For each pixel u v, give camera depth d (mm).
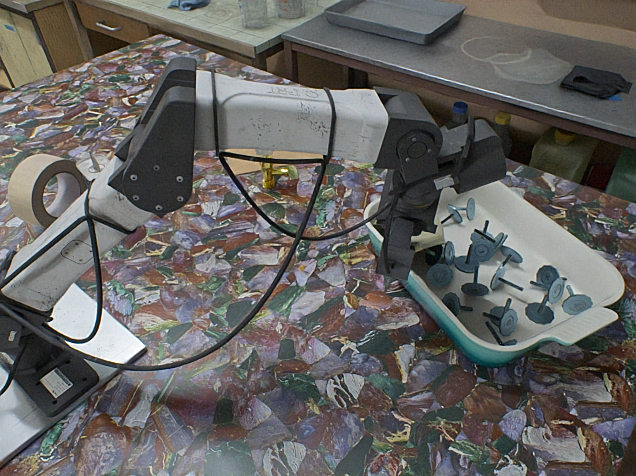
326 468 558
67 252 527
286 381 638
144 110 495
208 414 608
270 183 930
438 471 552
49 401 606
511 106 1214
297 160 500
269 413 607
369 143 485
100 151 1048
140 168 450
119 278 779
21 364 625
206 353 481
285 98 463
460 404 610
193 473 558
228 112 446
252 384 637
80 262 540
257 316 717
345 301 733
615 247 801
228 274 779
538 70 1298
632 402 607
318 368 651
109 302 743
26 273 535
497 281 719
